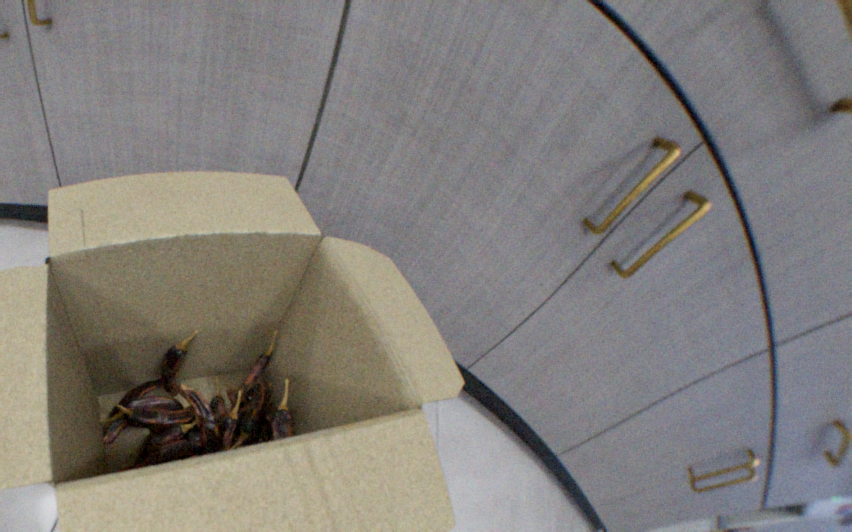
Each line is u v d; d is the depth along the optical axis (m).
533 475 0.410
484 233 0.204
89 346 0.350
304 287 0.300
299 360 0.351
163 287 0.288
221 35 0.164
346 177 0.275
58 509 0.157
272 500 0.159
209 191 0.244
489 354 0.336
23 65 0.237
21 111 0.325
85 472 0.264
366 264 0.234
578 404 0.215
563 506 0.370
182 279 0.282
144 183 0.242
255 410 0.384
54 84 0.273
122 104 0.295
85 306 0.289
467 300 0.300
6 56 0.216
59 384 0.219
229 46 0.176
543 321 0.208
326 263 0.250
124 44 0.201
